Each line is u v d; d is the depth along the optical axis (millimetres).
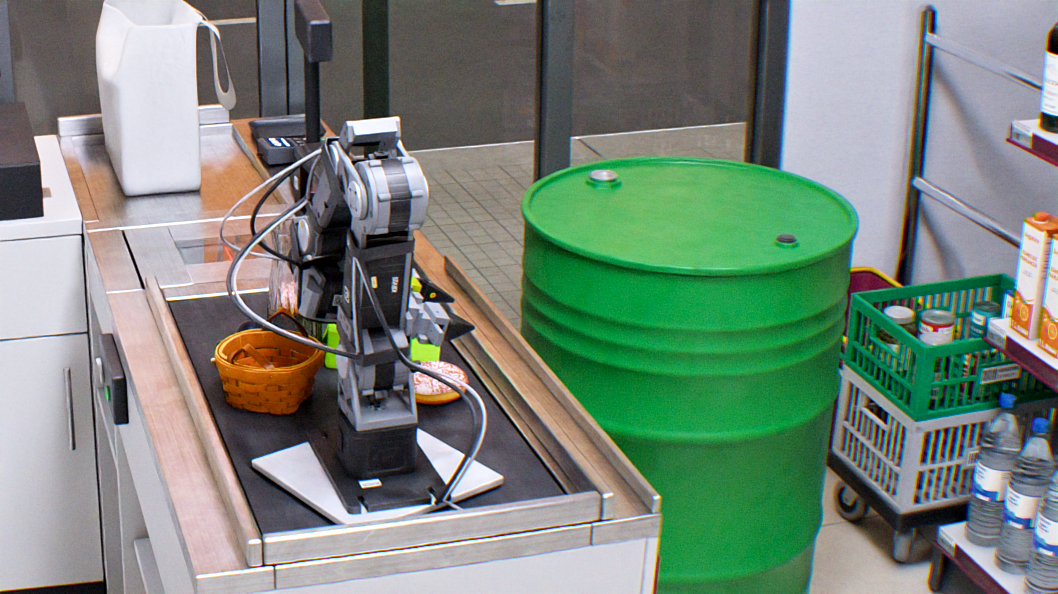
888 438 3386
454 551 1869
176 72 3118
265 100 3621
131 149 3158
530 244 2811
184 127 3156
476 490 1970
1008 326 2891
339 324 1994
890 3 3682
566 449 1994
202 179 3266
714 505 2664
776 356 2585
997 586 2844
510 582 1892
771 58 3701
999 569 2884
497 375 2243
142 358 2419
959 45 3512
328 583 1863
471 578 1884
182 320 2556
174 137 3164
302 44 3021
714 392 2599
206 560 1873
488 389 2250
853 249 3873
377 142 1979
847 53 3709
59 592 3318
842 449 3379
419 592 1881
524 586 1896
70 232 3028
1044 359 2741
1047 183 3888
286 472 2039
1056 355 2736
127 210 3115
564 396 2169
